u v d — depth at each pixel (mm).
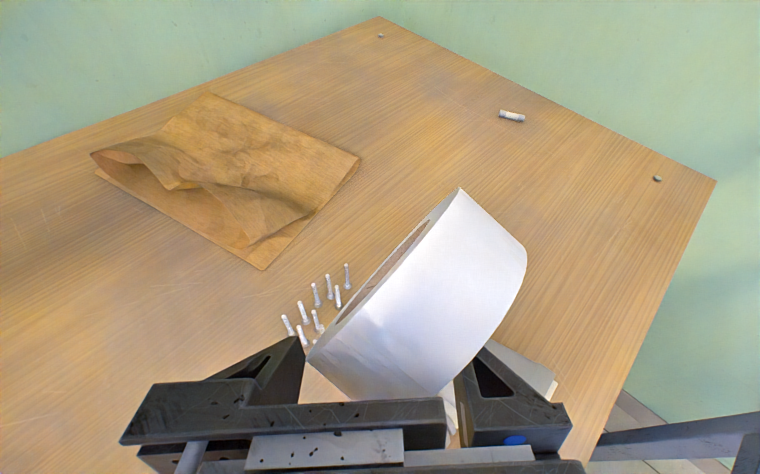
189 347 283
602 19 525
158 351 279
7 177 369
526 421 109
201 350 282
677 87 514
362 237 361
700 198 438
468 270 120
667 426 386
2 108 376
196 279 318
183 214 356
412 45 610
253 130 422
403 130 468
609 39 534
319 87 512
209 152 408
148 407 94
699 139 533
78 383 262
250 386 98
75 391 259
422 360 117
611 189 435
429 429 88
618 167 461
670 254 381
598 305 337
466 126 485
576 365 300
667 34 487
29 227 336
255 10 510
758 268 586
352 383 131
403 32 636
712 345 728
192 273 321
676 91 517
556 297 338
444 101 517
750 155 505
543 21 579
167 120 442
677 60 496
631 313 335
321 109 481
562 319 325
